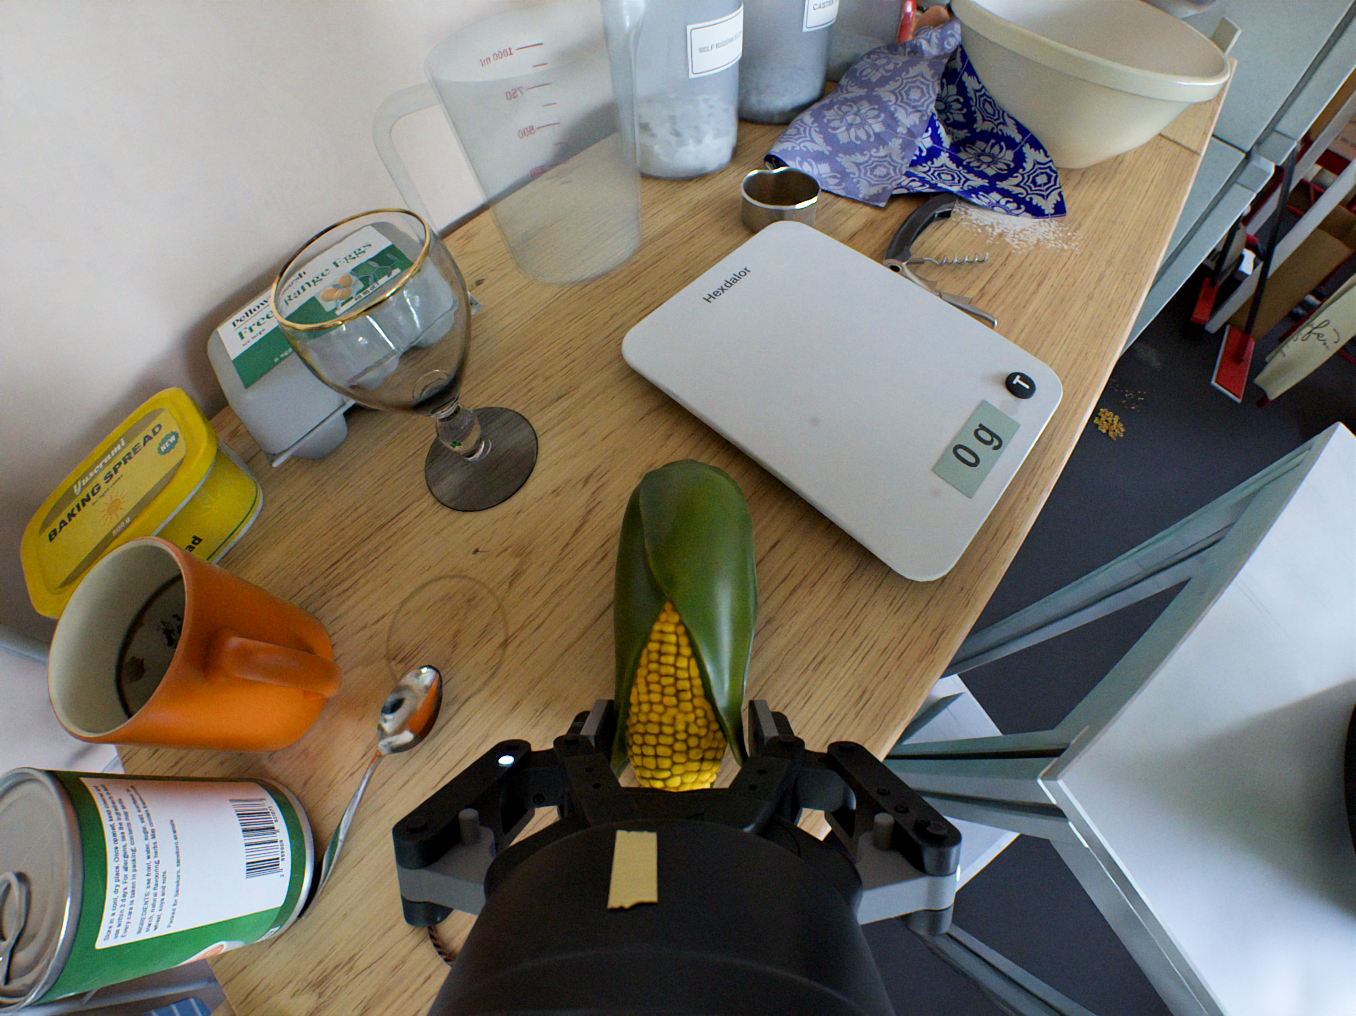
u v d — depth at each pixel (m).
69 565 0.213
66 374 0.251
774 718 0.193
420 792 0.217
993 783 0.247
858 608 0.245
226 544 0.275
